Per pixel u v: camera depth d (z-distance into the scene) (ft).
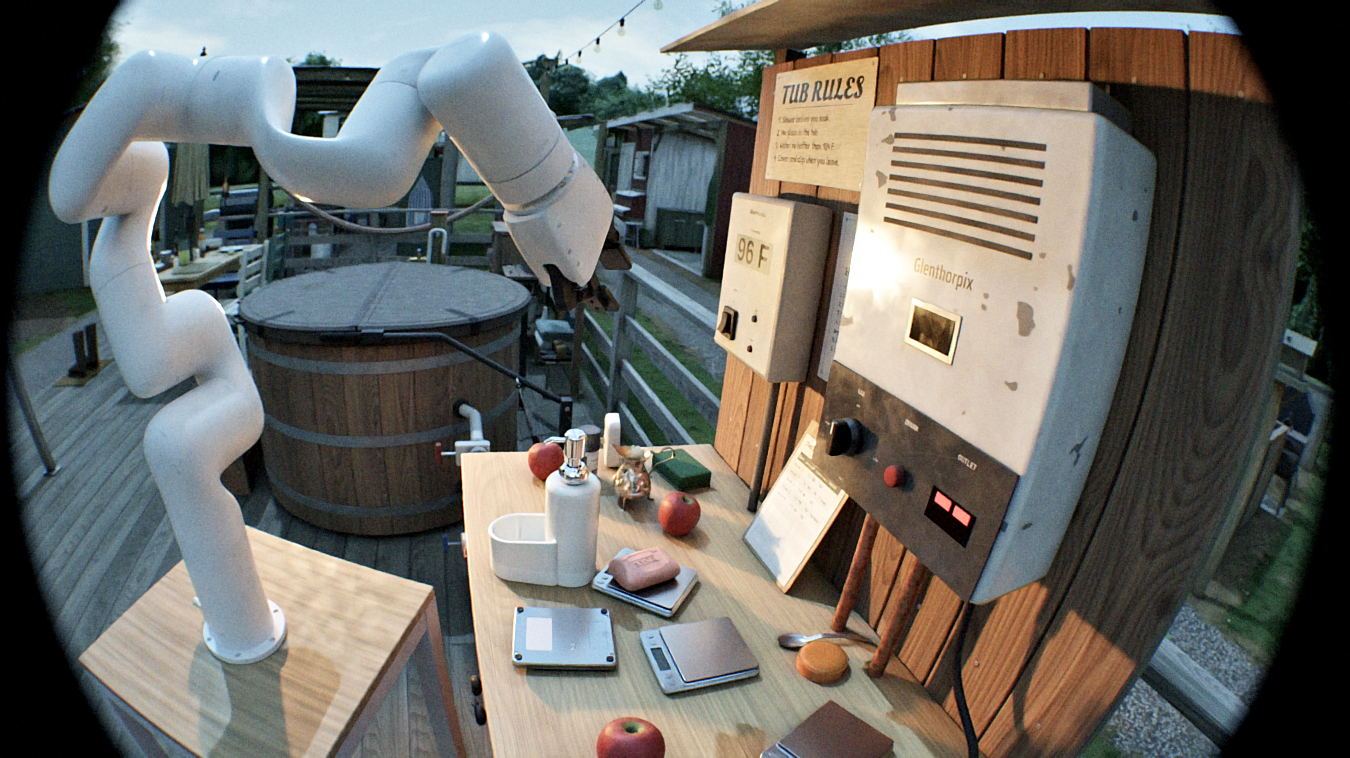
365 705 1.753
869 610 2.583
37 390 8.071
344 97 24.212
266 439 6.741
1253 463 5.781
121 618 1.573
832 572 2.891
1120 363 1.362
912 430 1.787
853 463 2.082
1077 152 1.135
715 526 3.303
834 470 2.194
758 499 3.481
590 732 1.863
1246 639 5.236
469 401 7.230
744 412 3.846
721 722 1.971
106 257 1.227
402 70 1.237
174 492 1.431
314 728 1.532
